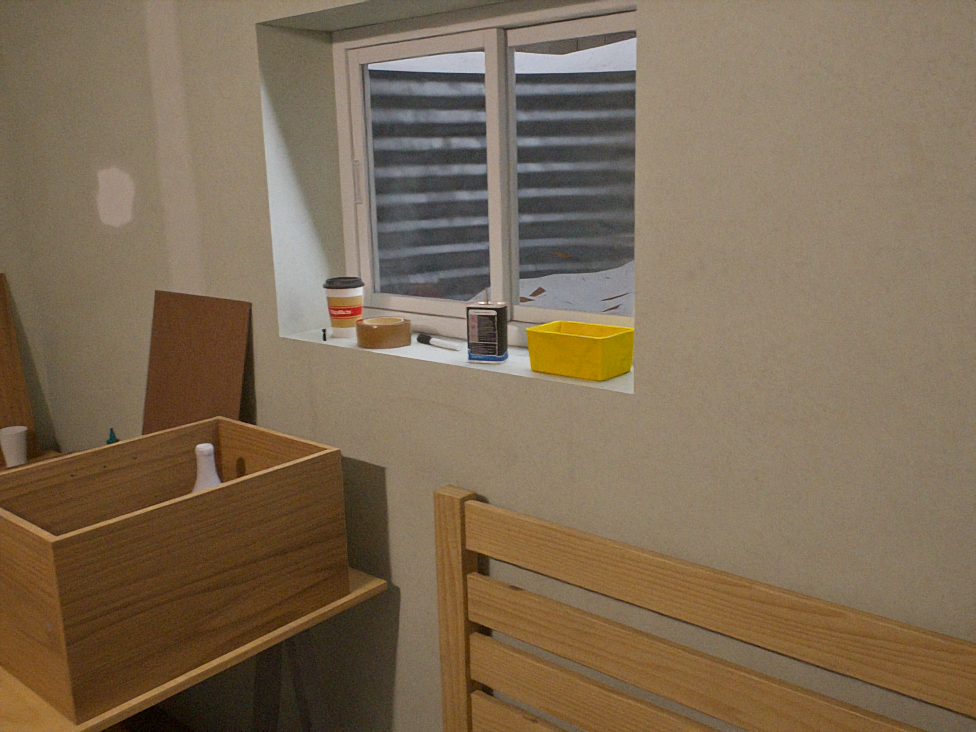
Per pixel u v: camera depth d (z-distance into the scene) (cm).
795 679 134.0
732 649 140.1
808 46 116.5
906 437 117.4
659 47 129.9
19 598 145.6
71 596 136.6
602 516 151.8
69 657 137.5
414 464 179.8
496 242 182.9
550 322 181.8
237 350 207.2
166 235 223.5
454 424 170.5
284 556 166.6
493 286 185.5
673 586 137.4
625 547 142.4
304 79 197.9
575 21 165.6
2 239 268.6
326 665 212.3
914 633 115.0
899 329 115.6
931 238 111.2
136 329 241.5
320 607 174.7
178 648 151.8
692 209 131.1
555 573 152.3
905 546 120.0
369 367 183.3
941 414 114.1
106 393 259.2
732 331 130.5
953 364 112.2
